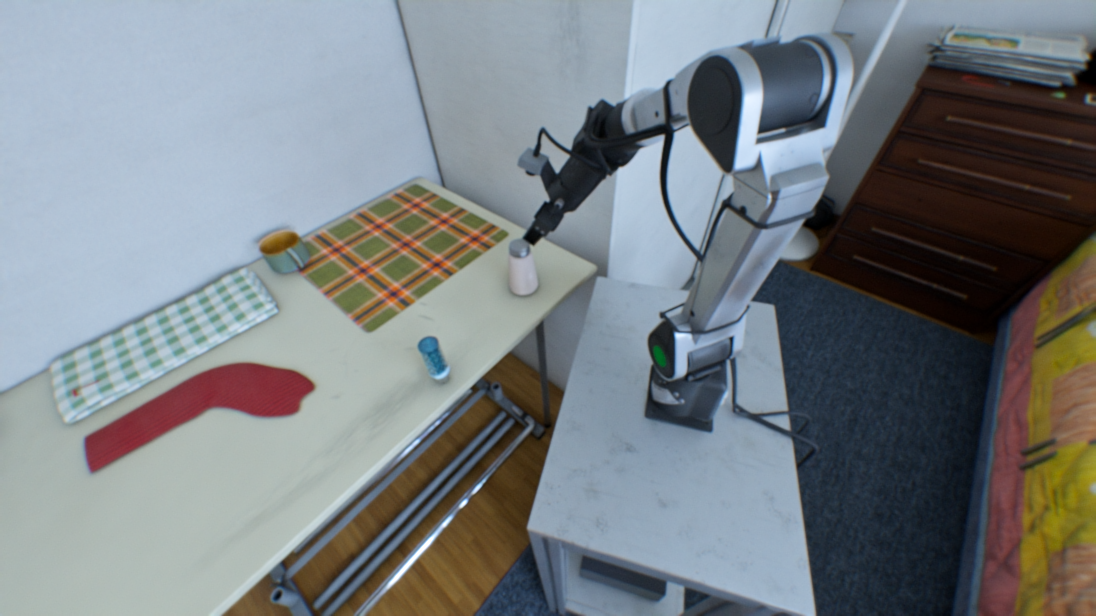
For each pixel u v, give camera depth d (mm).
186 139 721
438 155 1114
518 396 1479
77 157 633
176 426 626
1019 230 1325
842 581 1064
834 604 1032
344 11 816
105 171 663
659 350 476
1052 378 1014
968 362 1499
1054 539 775
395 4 882
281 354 714
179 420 626
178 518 534
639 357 627
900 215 1516
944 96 1257
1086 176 1164
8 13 530
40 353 703
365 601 1077
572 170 558
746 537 456
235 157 788
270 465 578
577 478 507
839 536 1134
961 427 1333
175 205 751
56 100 592
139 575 492
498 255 875
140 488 563
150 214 730
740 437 535
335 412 632
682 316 442
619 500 487
